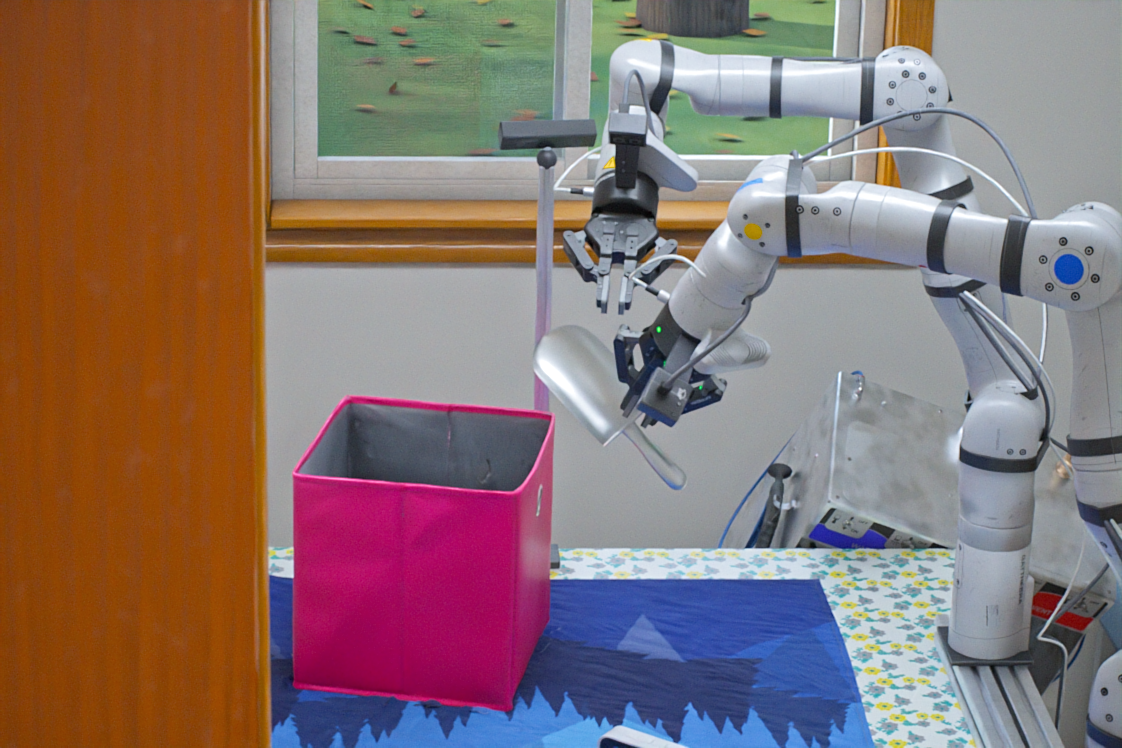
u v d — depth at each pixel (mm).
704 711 3300
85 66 1137
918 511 3790
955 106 4277
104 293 1172
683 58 3178
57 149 1146
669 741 3225
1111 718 2612
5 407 1176
